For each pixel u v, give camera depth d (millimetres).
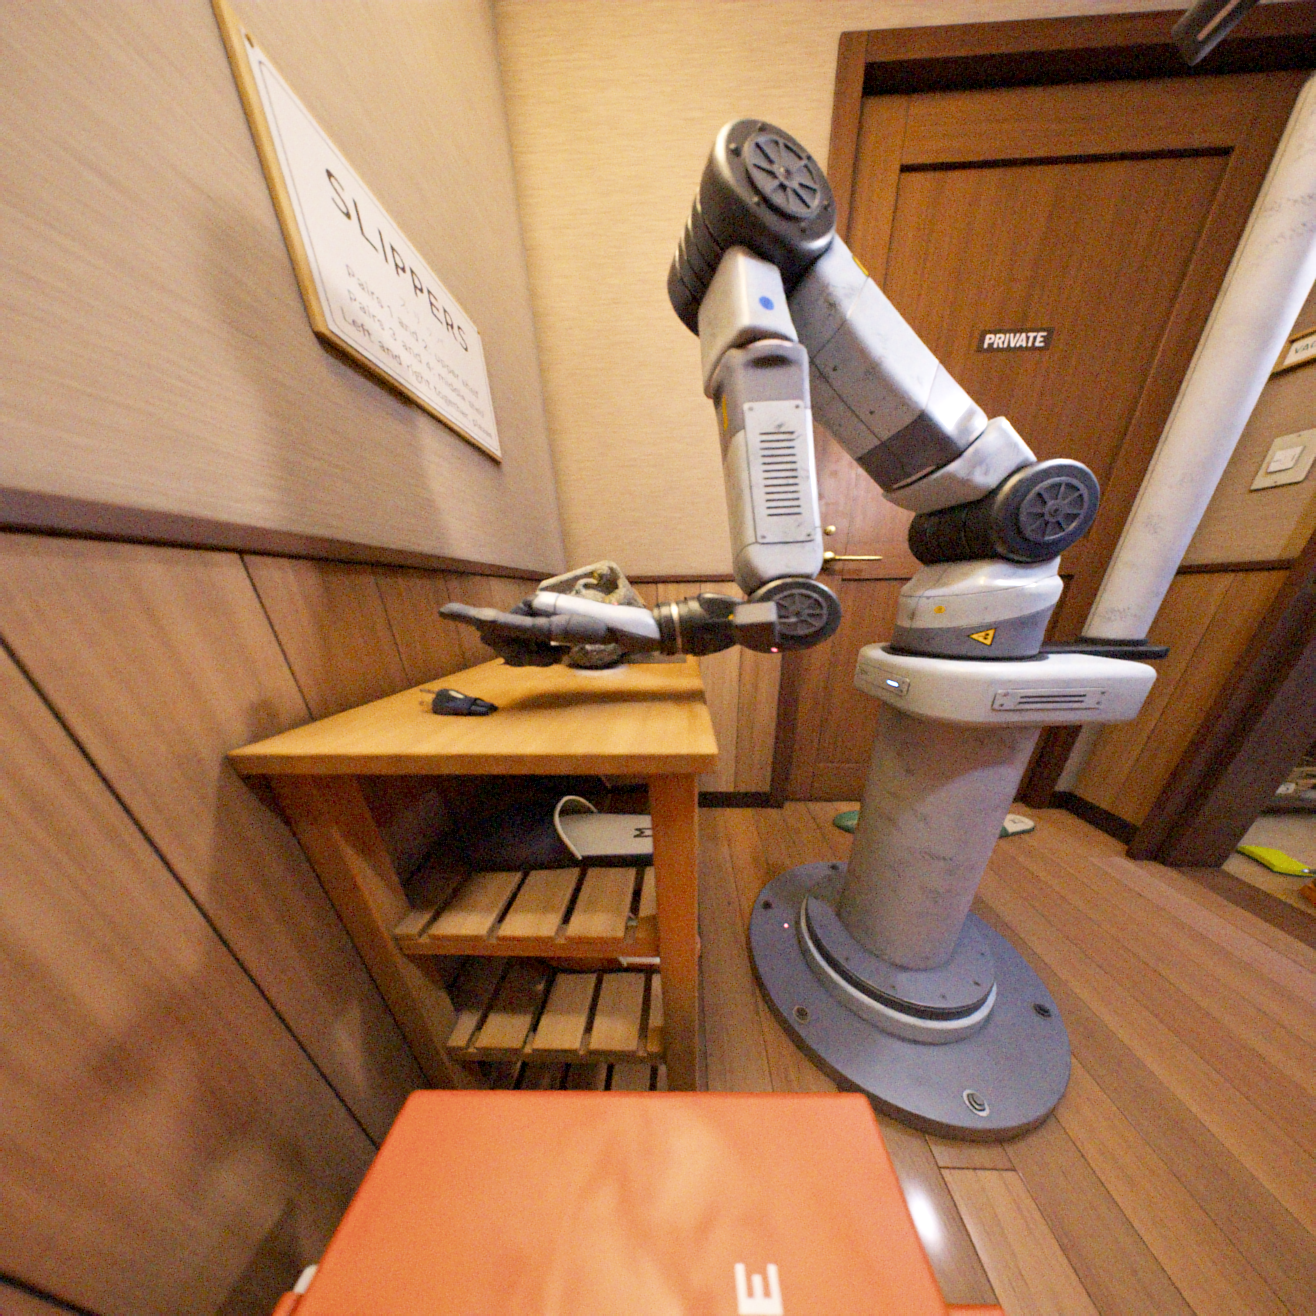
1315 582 687
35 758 164
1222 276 725
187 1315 211
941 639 411
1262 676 754
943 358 794
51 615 169
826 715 1126
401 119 400
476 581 518
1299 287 318
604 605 278
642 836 416
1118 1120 487
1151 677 366
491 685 393
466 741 241
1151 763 949
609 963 452
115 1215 185
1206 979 660
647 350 771
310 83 301
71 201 181
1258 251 324
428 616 419
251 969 245
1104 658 402
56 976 169
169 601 208
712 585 942
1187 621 878
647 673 440
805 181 251
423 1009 354
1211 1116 489
